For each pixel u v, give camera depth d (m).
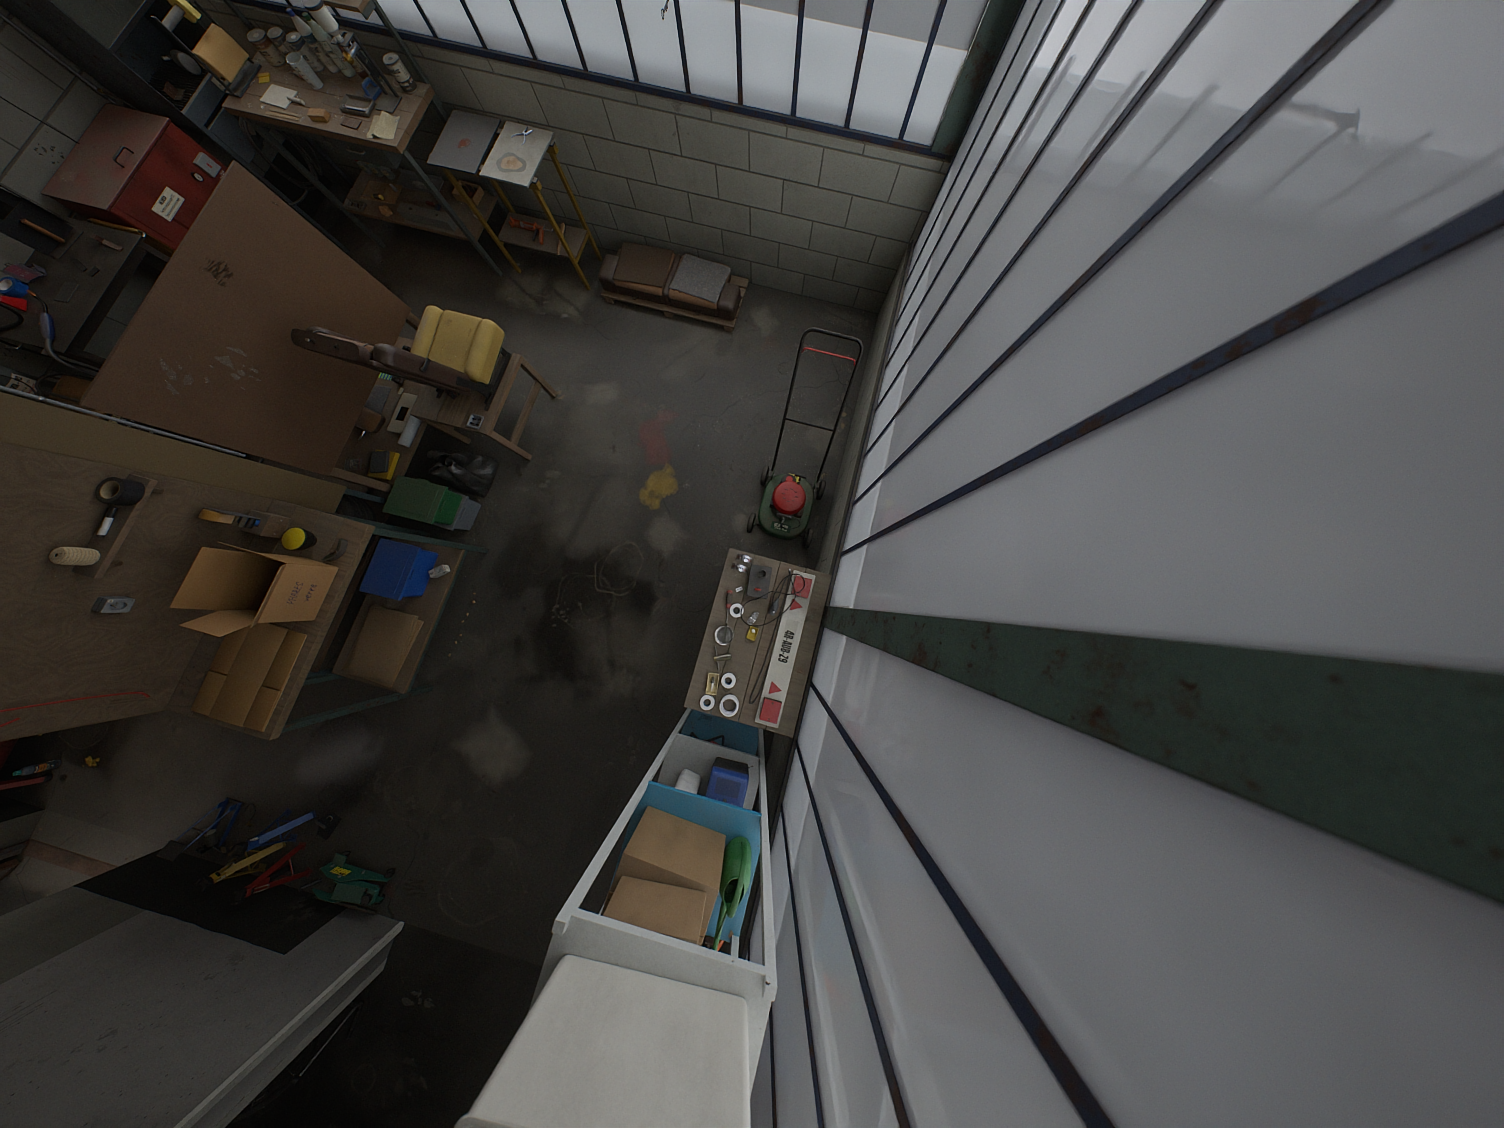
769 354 2.922
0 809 2.278
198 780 2.382
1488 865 0.168
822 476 2.756
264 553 1.632
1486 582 0.206
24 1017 1.534
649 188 2.494
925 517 1.013
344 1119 2.095
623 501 2.713
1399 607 0.231
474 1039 2.162
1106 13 0.780
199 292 1.469
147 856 2.239
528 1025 0.649
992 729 0.549
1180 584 0.355
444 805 2.367
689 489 2.732
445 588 2.378
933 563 0.889
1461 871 0.173
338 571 1.767
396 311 2.148
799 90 1.857
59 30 1.881
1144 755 0.313
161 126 2.121
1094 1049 0.324
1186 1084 0.266
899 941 0.631
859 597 1.447
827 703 1.493
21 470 1.210
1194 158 0.468
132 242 2.066
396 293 2.991
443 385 2.007
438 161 2.220
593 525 2.681
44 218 1.997
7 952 1.700
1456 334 0.238
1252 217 0.380
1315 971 0.226
